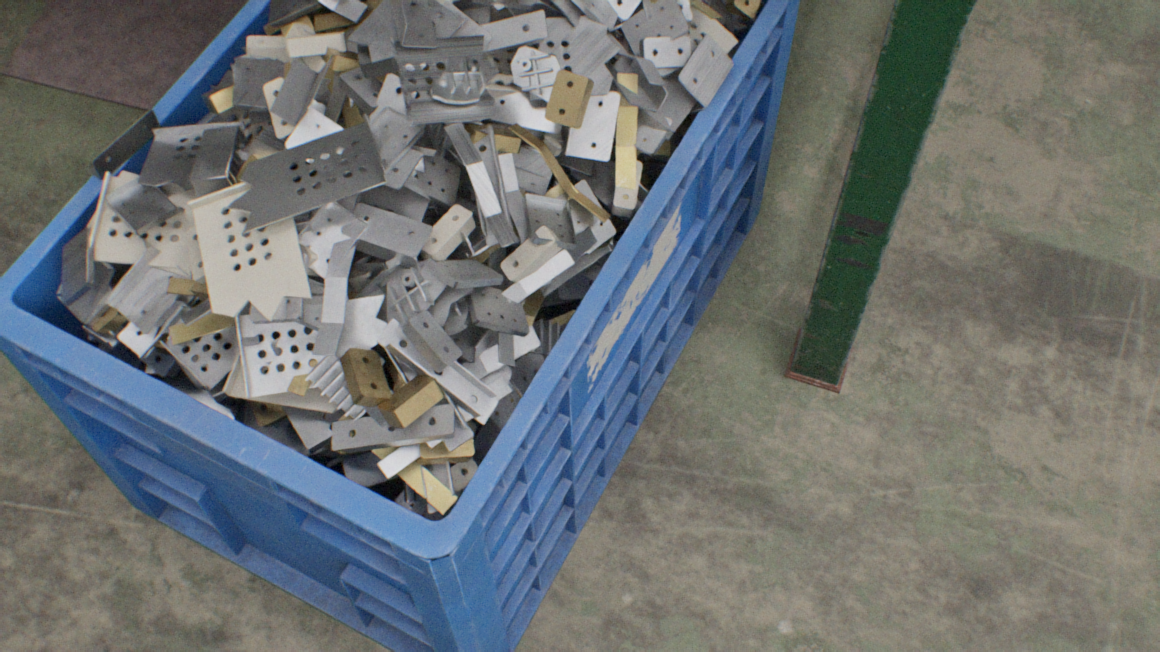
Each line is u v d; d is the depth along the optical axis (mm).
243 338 850
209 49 1018
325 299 835
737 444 1234
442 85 866
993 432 1238
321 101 941
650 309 1076
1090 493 1206
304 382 849
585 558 1177
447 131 864
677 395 1262
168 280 889
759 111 1168
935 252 1344
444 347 832
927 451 1229
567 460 1031
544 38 945
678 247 1108
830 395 1260
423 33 882
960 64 1474
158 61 1480
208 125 931
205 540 1173
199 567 1176
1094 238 1351
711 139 1010
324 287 836
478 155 860
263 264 831
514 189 902
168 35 1501
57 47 1493
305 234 852
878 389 1263
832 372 1238
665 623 1146
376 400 823
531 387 863
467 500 822
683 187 984
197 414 854
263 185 840
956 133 1424
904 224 1362
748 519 1195
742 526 1192
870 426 1243
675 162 957
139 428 959
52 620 1152
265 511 1023
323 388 846
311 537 1015
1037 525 1190
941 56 846
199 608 1157
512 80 956
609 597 1159
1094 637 1136
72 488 1217
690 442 1236
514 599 1077
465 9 944
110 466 1086
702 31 1012
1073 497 1204
